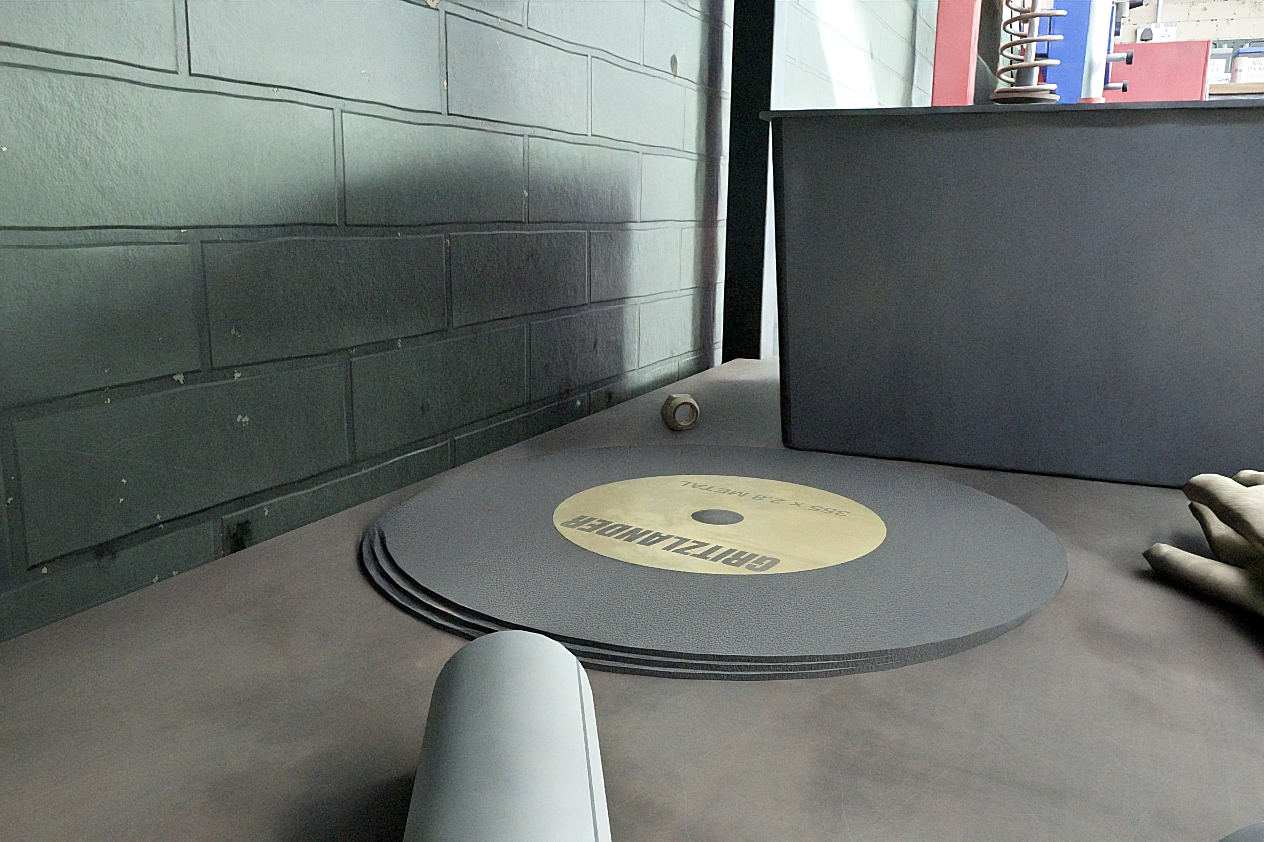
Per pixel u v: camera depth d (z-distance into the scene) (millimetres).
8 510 447
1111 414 664
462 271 748
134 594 459
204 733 340
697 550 503
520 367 839
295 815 295
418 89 680
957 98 2238
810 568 480
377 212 654
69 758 323
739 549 506
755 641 398
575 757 252
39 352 453
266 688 372
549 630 406
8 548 449
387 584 468
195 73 515
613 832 289
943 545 517
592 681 381
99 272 476
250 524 580
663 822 294
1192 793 313
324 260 614
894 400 716
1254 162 600
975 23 2209
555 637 403
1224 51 4058
